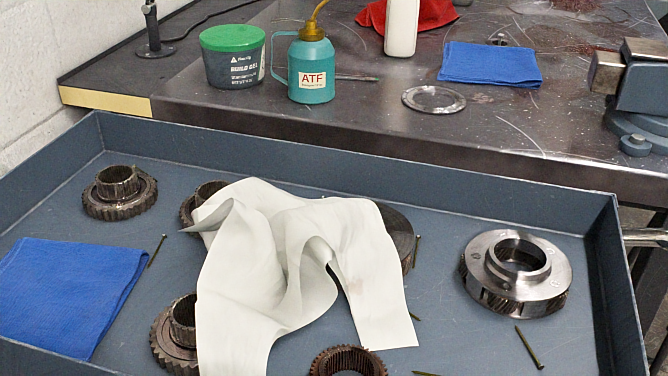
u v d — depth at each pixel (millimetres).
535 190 735
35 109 954
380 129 862
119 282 653
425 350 589
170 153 878
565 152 814
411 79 1021
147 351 581
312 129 892
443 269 694
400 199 803
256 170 848
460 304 645
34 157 766
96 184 769
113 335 597
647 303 919
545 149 820
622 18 1369
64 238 728
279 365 570
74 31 1012
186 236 737
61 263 683
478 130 864
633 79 810
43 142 987
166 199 805
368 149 882
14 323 601
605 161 796
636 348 518
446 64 1063
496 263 641
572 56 1139
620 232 645
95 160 889
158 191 821
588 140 846
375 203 750
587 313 635
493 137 847
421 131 858
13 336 586
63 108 1022
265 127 915
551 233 756
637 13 1410
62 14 975
